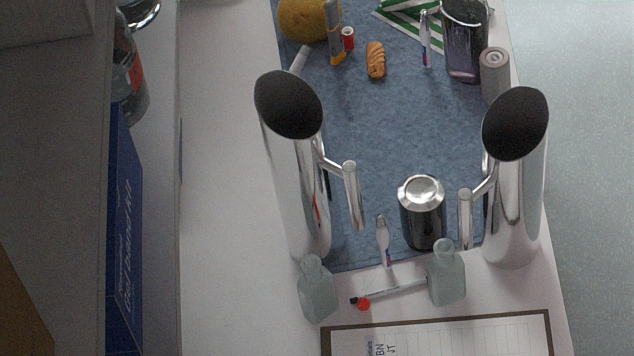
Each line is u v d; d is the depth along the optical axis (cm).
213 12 224.1
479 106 211.9
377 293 190.1
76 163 99.8
